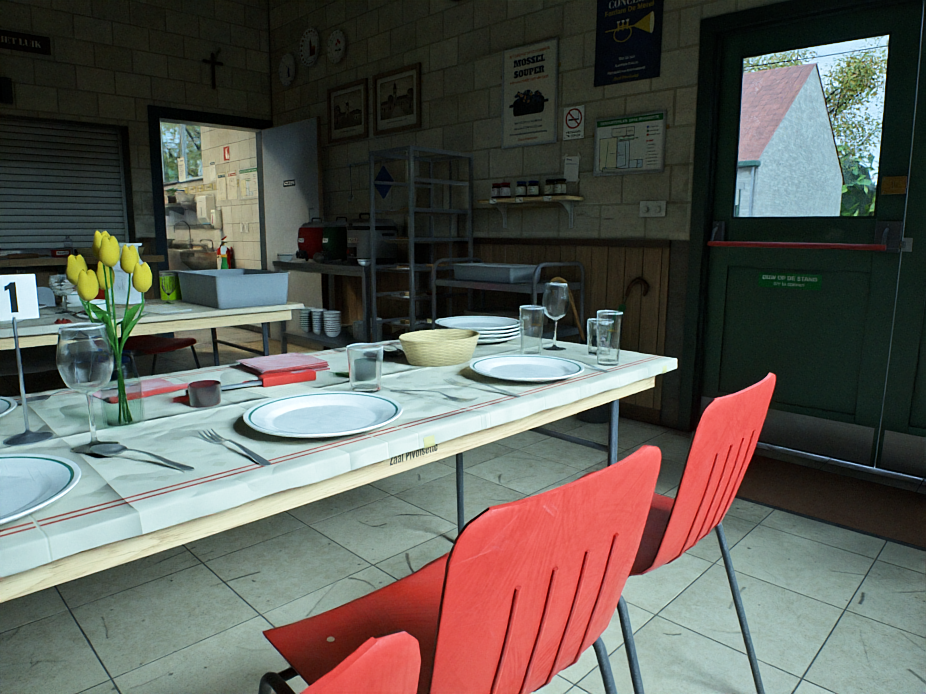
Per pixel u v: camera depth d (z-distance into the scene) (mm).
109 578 1913
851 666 1522
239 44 5809
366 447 960
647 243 3461
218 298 2739
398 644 416
